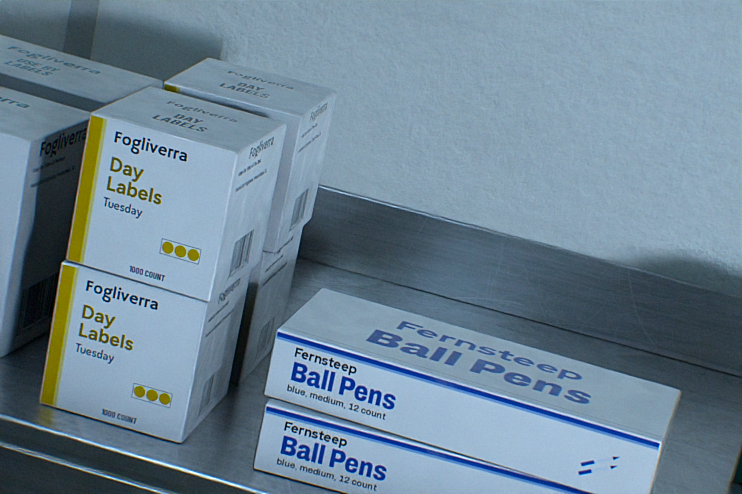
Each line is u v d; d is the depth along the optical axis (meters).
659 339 0.969
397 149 0.982
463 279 0.985
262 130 0.757
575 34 0.947
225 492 0.736
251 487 0.735
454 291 0.988
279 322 0.870
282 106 0.799
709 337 0.963
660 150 0.951
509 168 0.971
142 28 0.997
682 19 0.933
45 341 0.829
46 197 0.799
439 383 0.726
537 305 0.979
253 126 0.760
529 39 0.953
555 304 0.977
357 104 0.981
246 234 0.762
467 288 0.986
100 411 0.762
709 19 0.930
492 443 0.726
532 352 0.771
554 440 0.719
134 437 0.756
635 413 0.730
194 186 0.728
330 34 0.975
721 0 0.927
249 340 0.822
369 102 0.979
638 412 0.731
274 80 0.840
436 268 0.987
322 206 0.993
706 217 0.954
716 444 0.872
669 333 0.967
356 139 0.986
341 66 0.978
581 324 0.976
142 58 1.001
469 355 0.753
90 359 0.757
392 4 0.964
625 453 0.713
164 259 0.739
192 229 0.733
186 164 0.727
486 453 0.728
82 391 0.761
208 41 0.991
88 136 0.735
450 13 0.958
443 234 0.981
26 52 0.903
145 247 0.740
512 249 0.975
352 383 0.736
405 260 0.990
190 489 0.740
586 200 0.966
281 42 0.982
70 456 0.748
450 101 0.969
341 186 0.994
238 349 0.822
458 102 0.969
